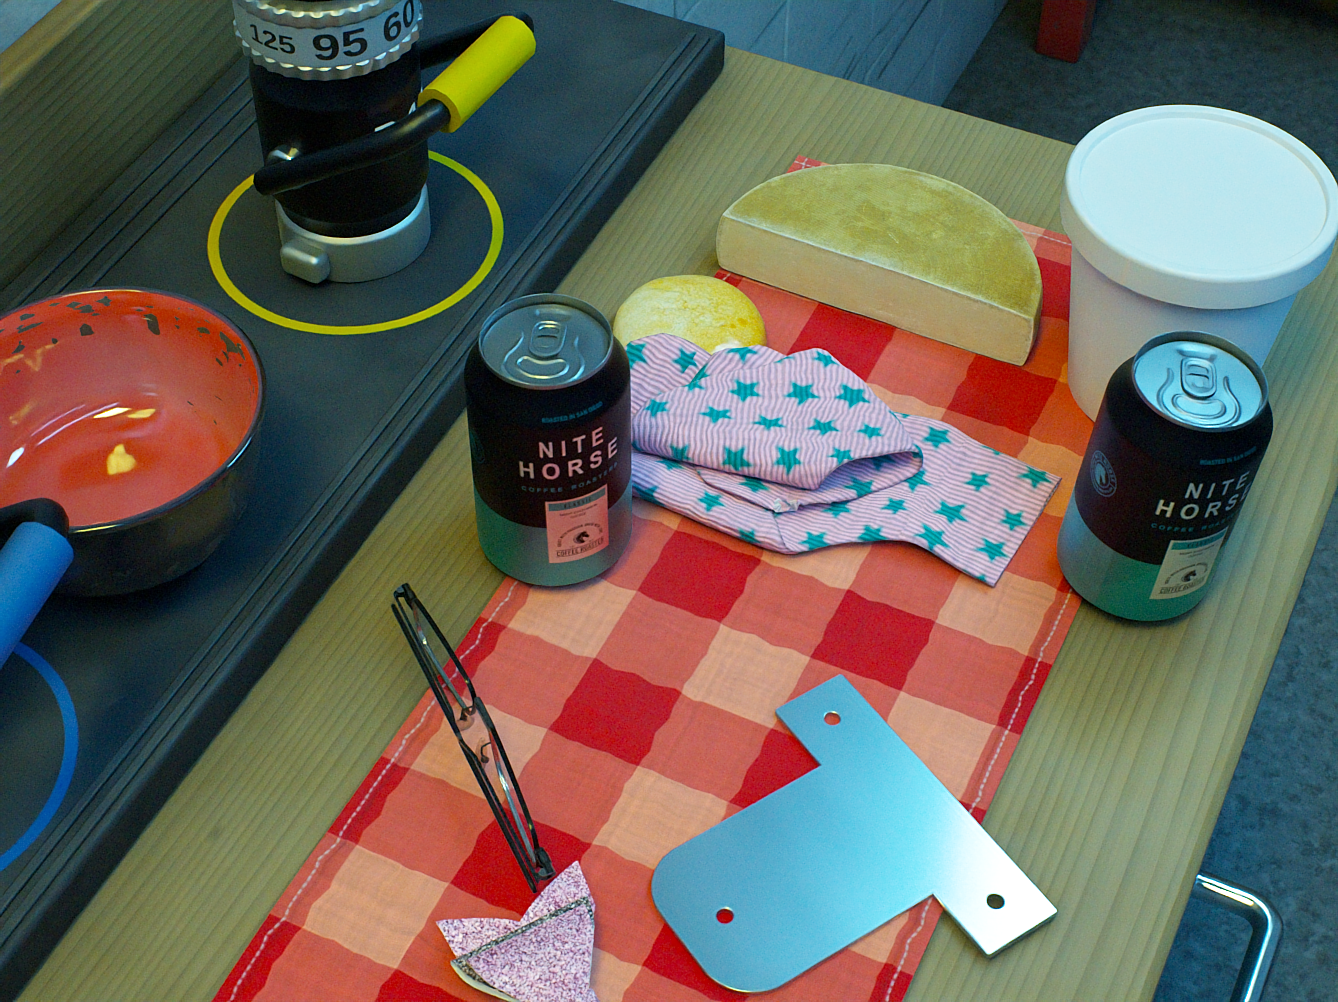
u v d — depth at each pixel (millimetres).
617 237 935
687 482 820
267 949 695
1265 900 839
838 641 782
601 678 770
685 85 975
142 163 931
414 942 697
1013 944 700
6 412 780
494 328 745
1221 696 769
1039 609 794
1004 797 739
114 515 771
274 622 765
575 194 920
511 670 772
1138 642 785
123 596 762
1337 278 921
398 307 871
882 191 909
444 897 708
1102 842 727
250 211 910
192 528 726
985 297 865
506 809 731
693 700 763
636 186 958
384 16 792
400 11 799
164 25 927
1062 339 891
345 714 760
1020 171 968
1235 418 720
